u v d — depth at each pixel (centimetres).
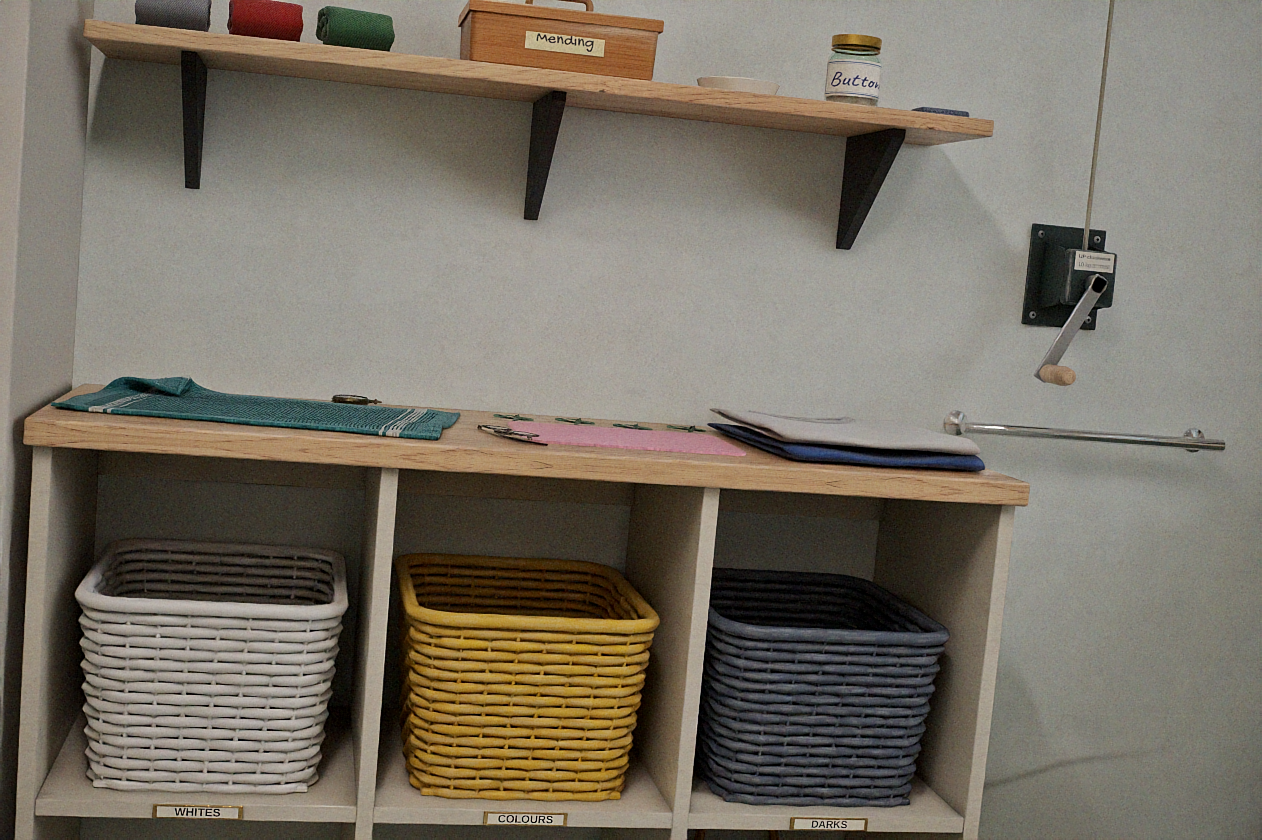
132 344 211.8
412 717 189.4
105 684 178.5
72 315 206.5
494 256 219.7
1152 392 241.0
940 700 207.9
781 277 227.9
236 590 214.1
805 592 233.9
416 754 189.2
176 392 199.5
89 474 203.6
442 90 211.9
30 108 167.0
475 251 219.1
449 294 219.1
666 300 225.0
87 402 184.5
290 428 180.9
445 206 217.7
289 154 212.9
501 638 185.5
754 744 194.8
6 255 165.1
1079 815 246.8
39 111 172.3
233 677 180.5
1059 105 233.0
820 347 230.1
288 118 212.4
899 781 199.0
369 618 182.0
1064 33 231.9
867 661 194.4
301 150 213.2
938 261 232.1
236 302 213.8
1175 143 237.2
